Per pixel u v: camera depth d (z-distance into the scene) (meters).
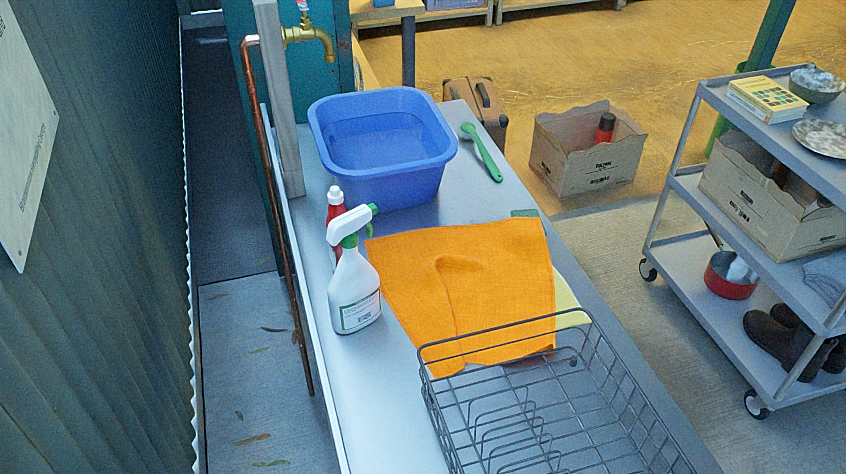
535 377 1.136
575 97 3.604
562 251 1.386
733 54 4.034
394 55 3.981
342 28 1.915
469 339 1.197
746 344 2.088
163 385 1.576
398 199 1.459
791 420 2.045
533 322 1.230
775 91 1.863
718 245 2.322
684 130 2.061
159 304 1.764
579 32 4.263
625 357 1.172
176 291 2.056
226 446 1.959
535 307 1.260
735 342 2.094
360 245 1.395
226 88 3.646
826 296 1.773
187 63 3.874
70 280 1.076
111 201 1.436
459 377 1.135
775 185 1.818
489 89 2.593
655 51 4.056
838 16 4.504
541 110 3.492
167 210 2.199
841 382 1.978
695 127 3.374
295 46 1.923
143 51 2.345
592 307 1.264
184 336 2.003
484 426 1.061
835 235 1.874
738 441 1.987
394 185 1.419
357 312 1.175
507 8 4.267
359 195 1.418
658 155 3.173
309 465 1.914
